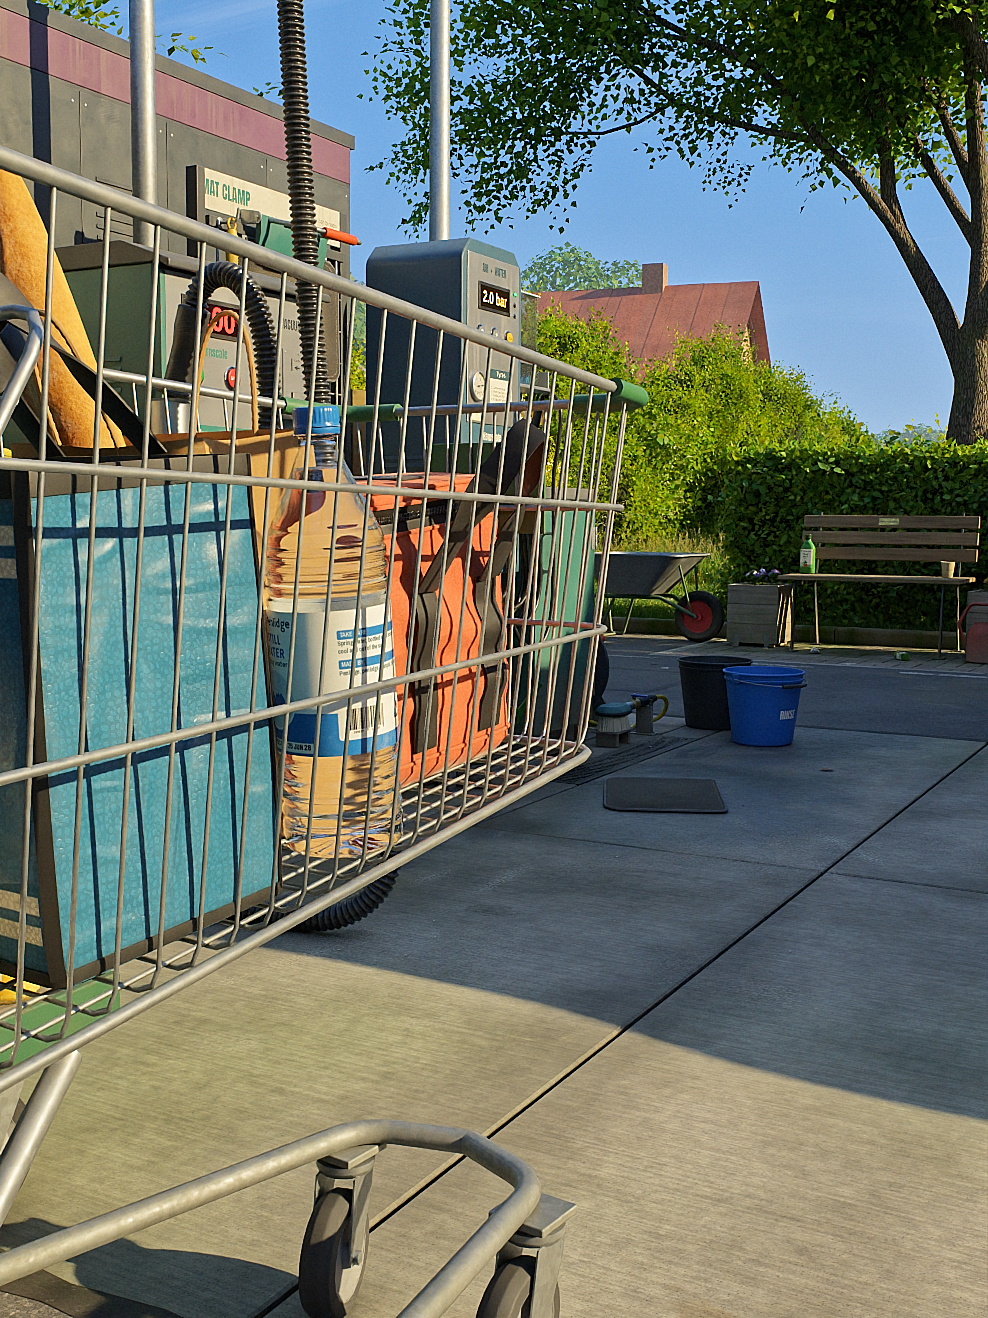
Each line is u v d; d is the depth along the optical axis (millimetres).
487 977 2423
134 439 934
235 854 870
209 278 2705
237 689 864
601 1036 2153
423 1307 1082
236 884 873
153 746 744
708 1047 2112
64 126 3578
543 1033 2163
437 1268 1487
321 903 912
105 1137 1792
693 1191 1661
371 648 975
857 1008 2285
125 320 2888
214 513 843
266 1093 1932
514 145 18961
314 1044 2112
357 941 2622
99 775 785
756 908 2863
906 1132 1824
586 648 4714
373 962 2500
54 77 3544
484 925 2730
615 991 2357
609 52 16902
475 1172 1705
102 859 789
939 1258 1514
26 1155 692
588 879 3082
